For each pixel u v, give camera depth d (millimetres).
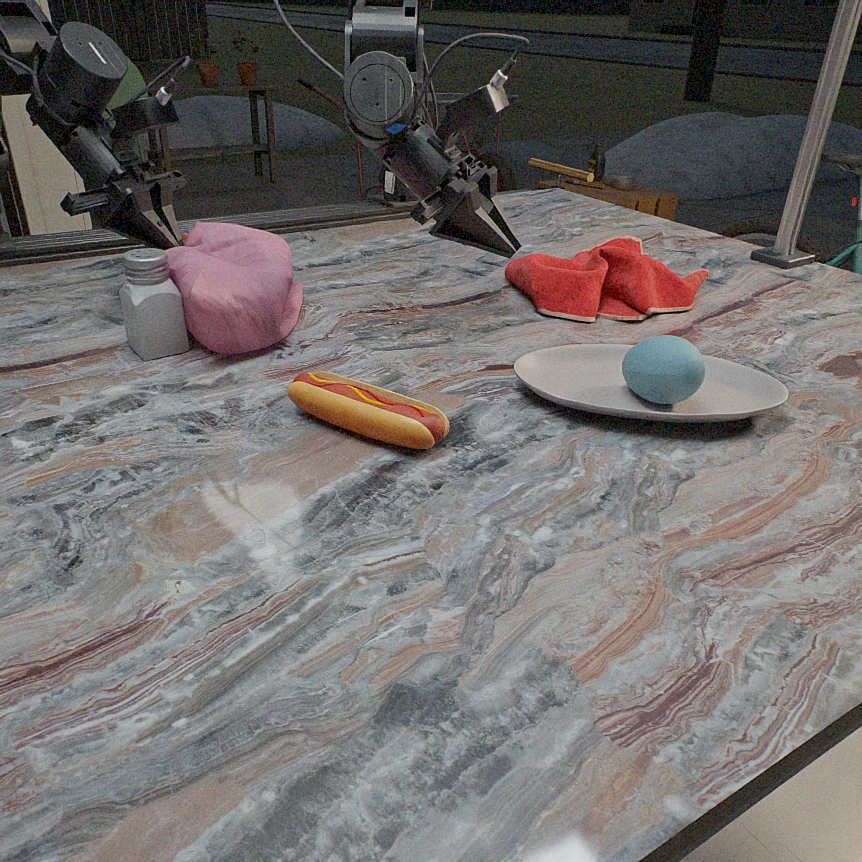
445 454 606
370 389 640
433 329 835
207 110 5991
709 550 509
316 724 379
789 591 476
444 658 418
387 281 972
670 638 437
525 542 510
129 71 2796
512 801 346
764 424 666
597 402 673
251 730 375
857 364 784
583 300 864
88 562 480
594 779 357
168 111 764
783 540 522
